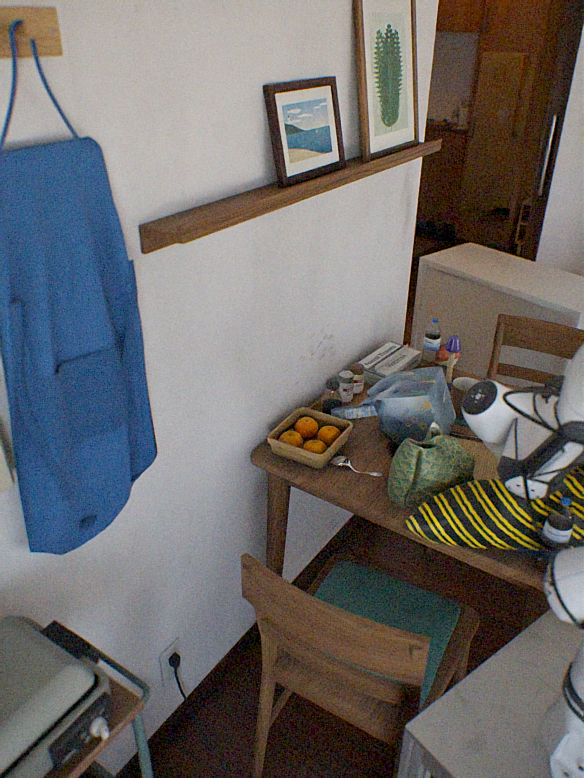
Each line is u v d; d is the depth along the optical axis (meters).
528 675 1.156
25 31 0.812
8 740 0.866
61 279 0.993
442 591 2.200
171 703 1.730
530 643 1.215
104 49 0.991
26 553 1.155
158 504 1.432
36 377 0.993
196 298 1.337
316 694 1.424
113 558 1.358
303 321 1.723
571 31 3.244
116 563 1.371
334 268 1.779
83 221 0.978
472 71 5.145
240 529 1.767
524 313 2.537
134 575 1.434
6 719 0.881
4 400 1.024
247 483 1.726
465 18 4.691
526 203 5.031
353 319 1.967
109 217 1.022
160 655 1.611
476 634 2.049
